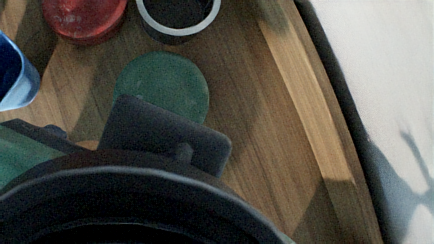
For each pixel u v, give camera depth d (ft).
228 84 1.270
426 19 0.674
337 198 1.268
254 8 1.257
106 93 1.190
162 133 0.231
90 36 1.059
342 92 1.175
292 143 1.310
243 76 1.281
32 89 1.031
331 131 1.121
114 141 0.224
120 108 0.225
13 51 1.007
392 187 1.084
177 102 1.097
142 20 1.160
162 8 1.221
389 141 1.017
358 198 1.113
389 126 0.990
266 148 1.290
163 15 1.221
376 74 0.955
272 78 1.302
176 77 1.100
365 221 1.118
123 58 1.204
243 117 1.277
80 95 1.173
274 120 1.299
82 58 1.177
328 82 1.095
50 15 1.025
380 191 1.169
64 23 1.037
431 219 0.913
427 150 0.849
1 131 0.211
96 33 1.057
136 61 1.075
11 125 0.254
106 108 1.189
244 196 1.270
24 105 1.088
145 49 1.219
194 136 0.236
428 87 0.762
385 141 1.038
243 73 1.282
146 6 1.210
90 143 0.489
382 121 1.016
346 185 1.161
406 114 0.890
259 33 1.298
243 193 1.270
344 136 1.101
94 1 1.055
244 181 1.272
